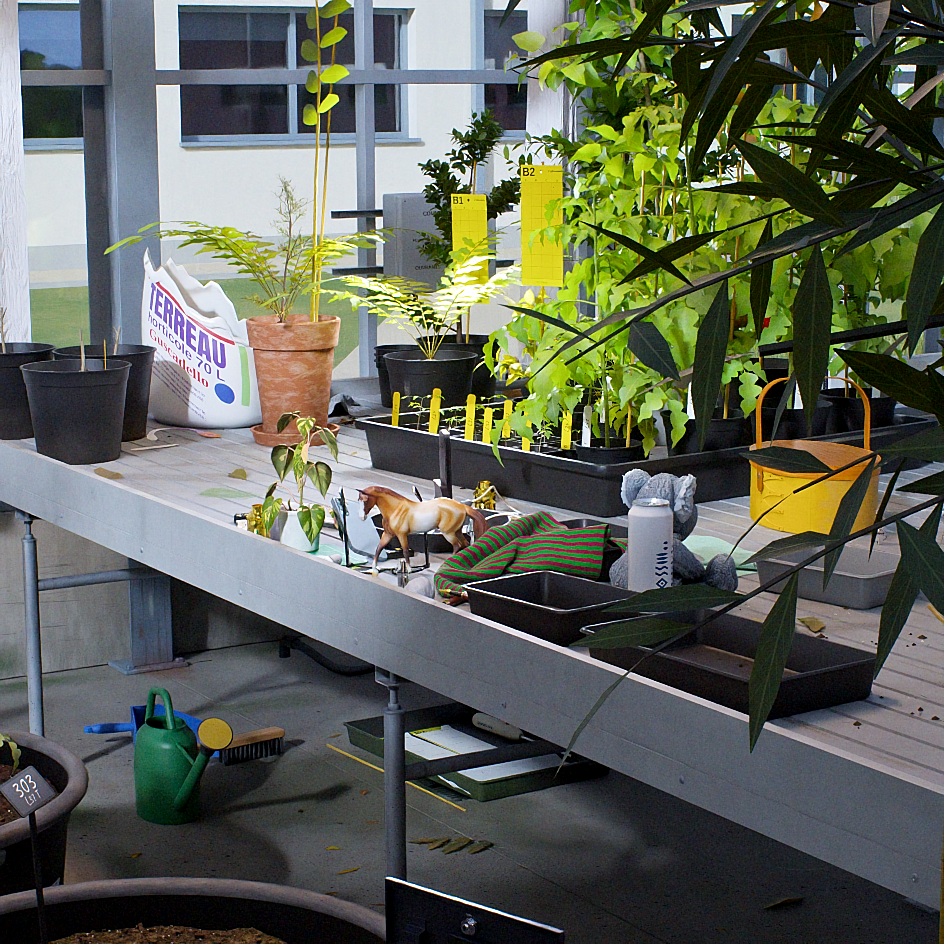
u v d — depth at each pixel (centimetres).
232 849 452.6
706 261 405.8
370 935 309.6
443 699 565.5
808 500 383.5
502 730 528.1
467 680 307.5
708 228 431.5
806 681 272.0
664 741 268.2
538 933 226.3
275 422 488.7
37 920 319.9
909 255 420.6
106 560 597.4
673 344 396.1
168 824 467.8
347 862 444.5
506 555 347.1
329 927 316.3
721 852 448.7
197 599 613.1
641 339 63.1
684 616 305.3
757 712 60.6
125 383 470.2
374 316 631.8
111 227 590.9
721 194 406.0
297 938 320.0
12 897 318.4
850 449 398.2
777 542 63.2
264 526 378.2
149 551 401.6
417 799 484.5
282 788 492.9
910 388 68.3
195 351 510.5
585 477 403.2
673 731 266.4
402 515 349.0
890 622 62.8
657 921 411.2
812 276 68.9
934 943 398.9
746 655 298.9
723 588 335.0
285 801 483.7
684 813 473.6
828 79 710.5
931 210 427.0
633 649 286.7
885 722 269.1
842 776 240.0
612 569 336.3
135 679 586.9
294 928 320.1
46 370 478.3
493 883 432.0
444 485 399.6
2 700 566.8
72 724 544.5
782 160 68.4
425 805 480.3
